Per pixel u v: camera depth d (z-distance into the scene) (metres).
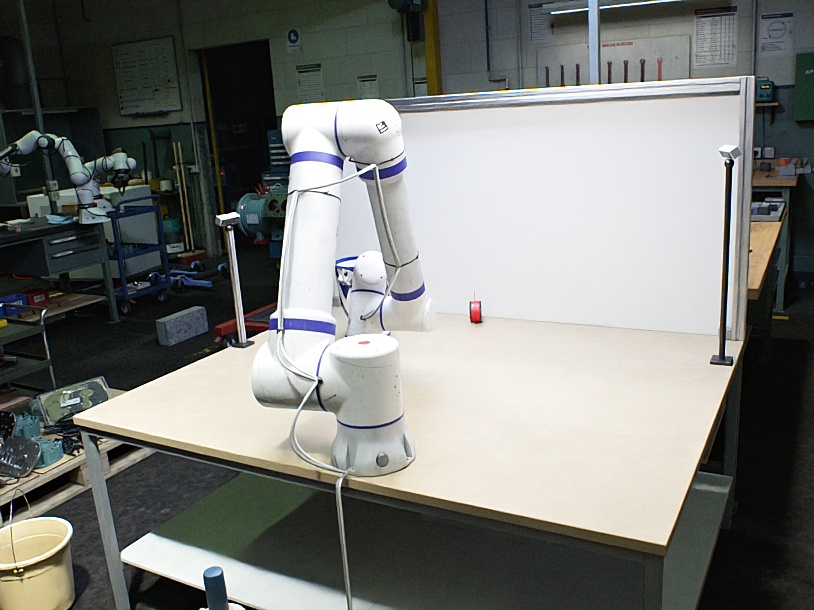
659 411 1.936
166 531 2.441
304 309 1.756
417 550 2.250
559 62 6.085
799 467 3.018
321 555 2.256
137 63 8.297
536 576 2.086
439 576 2.117
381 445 1.700
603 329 2.642
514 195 2.717
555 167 2.617
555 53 6.082
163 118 8.330
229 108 11.386
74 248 5.632
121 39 8.342
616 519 1.458
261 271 7.580
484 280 2.862
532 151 2.643
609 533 1.414
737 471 3.027
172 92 8.153
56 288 7.367
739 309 2.405
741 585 2.326
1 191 7.822
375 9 6.767
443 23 6.493
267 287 6.859
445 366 2.380
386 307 2.148
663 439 1.779
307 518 2.469
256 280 7.182
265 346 1.782
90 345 5.409
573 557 2.160
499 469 1.692
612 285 2.624
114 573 2.289
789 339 4.538
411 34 6.126
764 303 3.689
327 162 1.819
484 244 2.824
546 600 1.981
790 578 2.338
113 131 8.762
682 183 2.424
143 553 2.321
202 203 8.364
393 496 1.648
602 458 1.708
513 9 6.172
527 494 1.576
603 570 2.089
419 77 6.727
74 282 7.683
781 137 5.459
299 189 1.797
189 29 7.843
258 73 11.980
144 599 2.462
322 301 1.780
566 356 2.395
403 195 1.925
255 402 2.185
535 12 6.090
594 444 1.780
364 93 7.035
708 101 2.324
